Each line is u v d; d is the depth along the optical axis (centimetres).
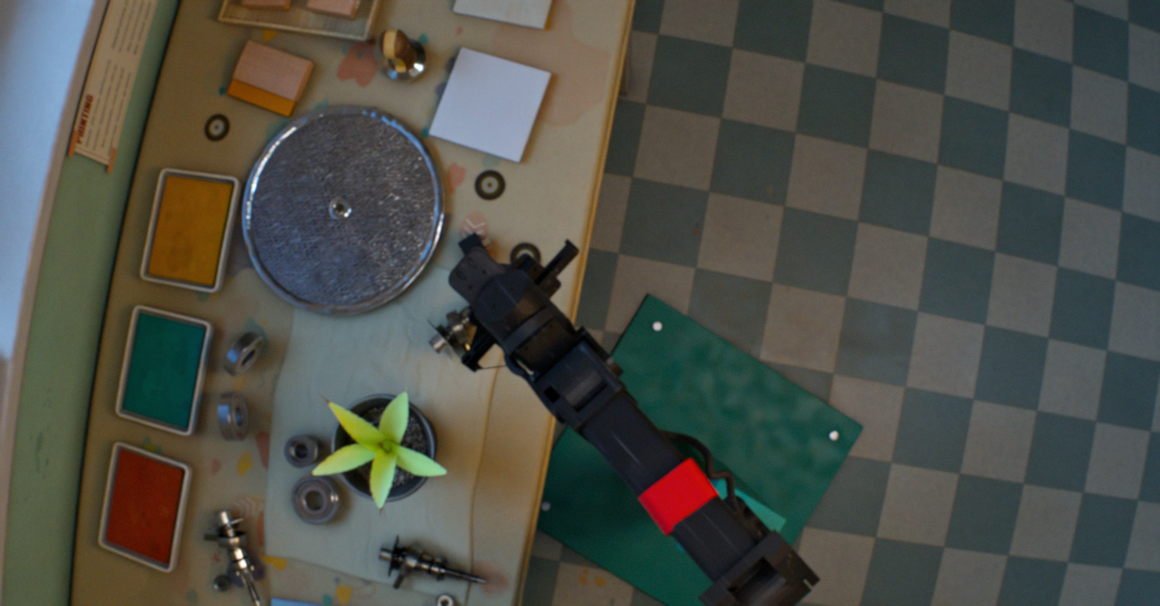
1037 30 204.2
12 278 97.1
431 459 105.3
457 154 119.5
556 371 88.6
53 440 112.5
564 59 119.6
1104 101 202.3
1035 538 197.0
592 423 85.9
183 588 117.9
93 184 113.1
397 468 107.8
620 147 207.5
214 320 119.9
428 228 118.6
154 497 117.5
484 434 117.1
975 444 199.3
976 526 198.1
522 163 119.0
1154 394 197.3
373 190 119.1
